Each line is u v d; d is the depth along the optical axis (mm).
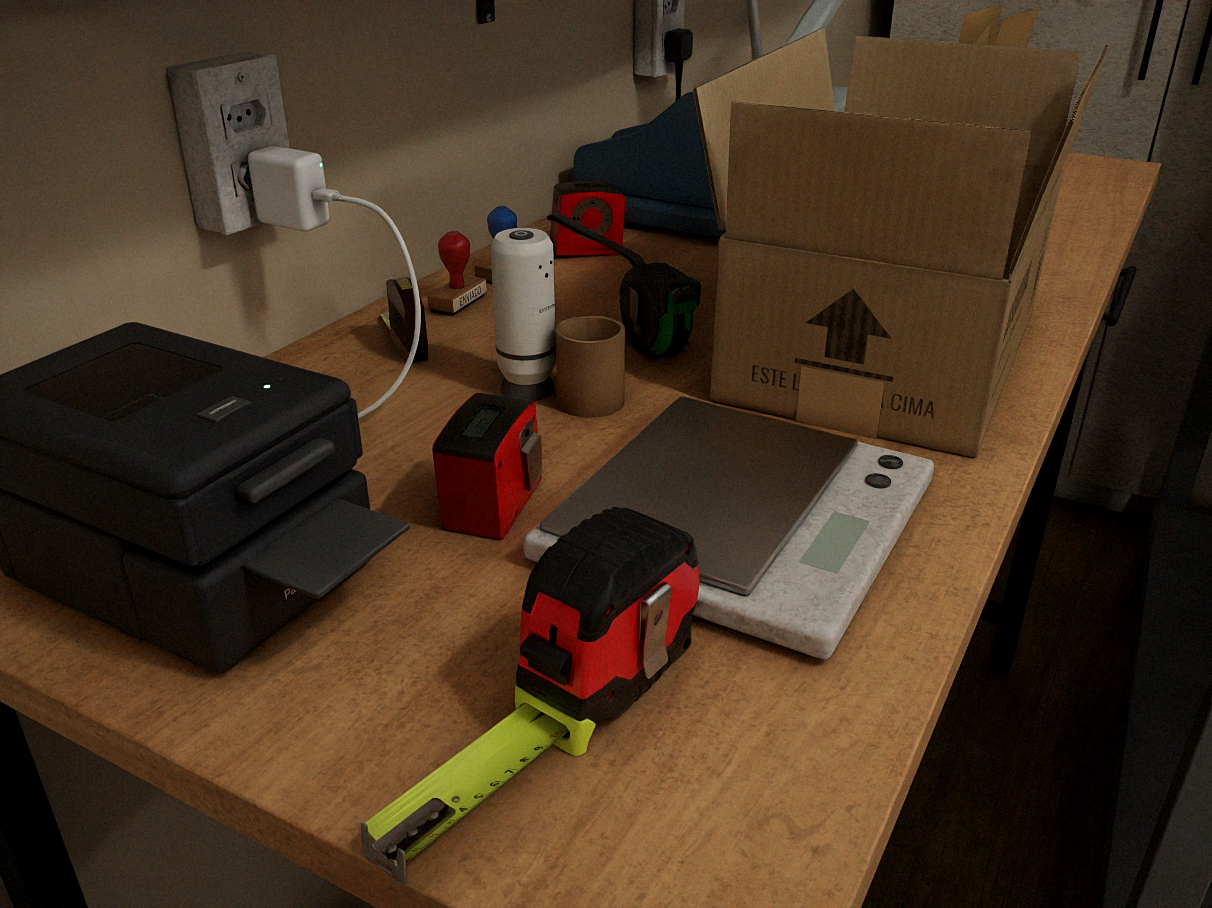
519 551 647
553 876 443
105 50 703
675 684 544
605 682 495
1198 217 1921
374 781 488
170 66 749
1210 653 1540
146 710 529
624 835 462
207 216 790
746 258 751
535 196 1204
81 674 552
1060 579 2085
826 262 726
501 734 499
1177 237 1952
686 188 1152
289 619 576
